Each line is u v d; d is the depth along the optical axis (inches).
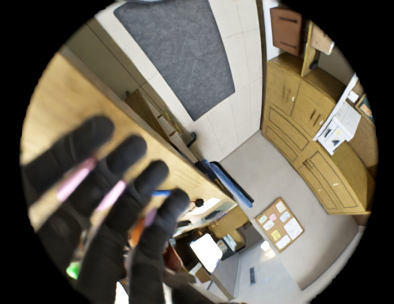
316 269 40.07
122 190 3.28
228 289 85.04
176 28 19.51
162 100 35.12
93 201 2.14
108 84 22.17
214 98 45.13
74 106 2.35
